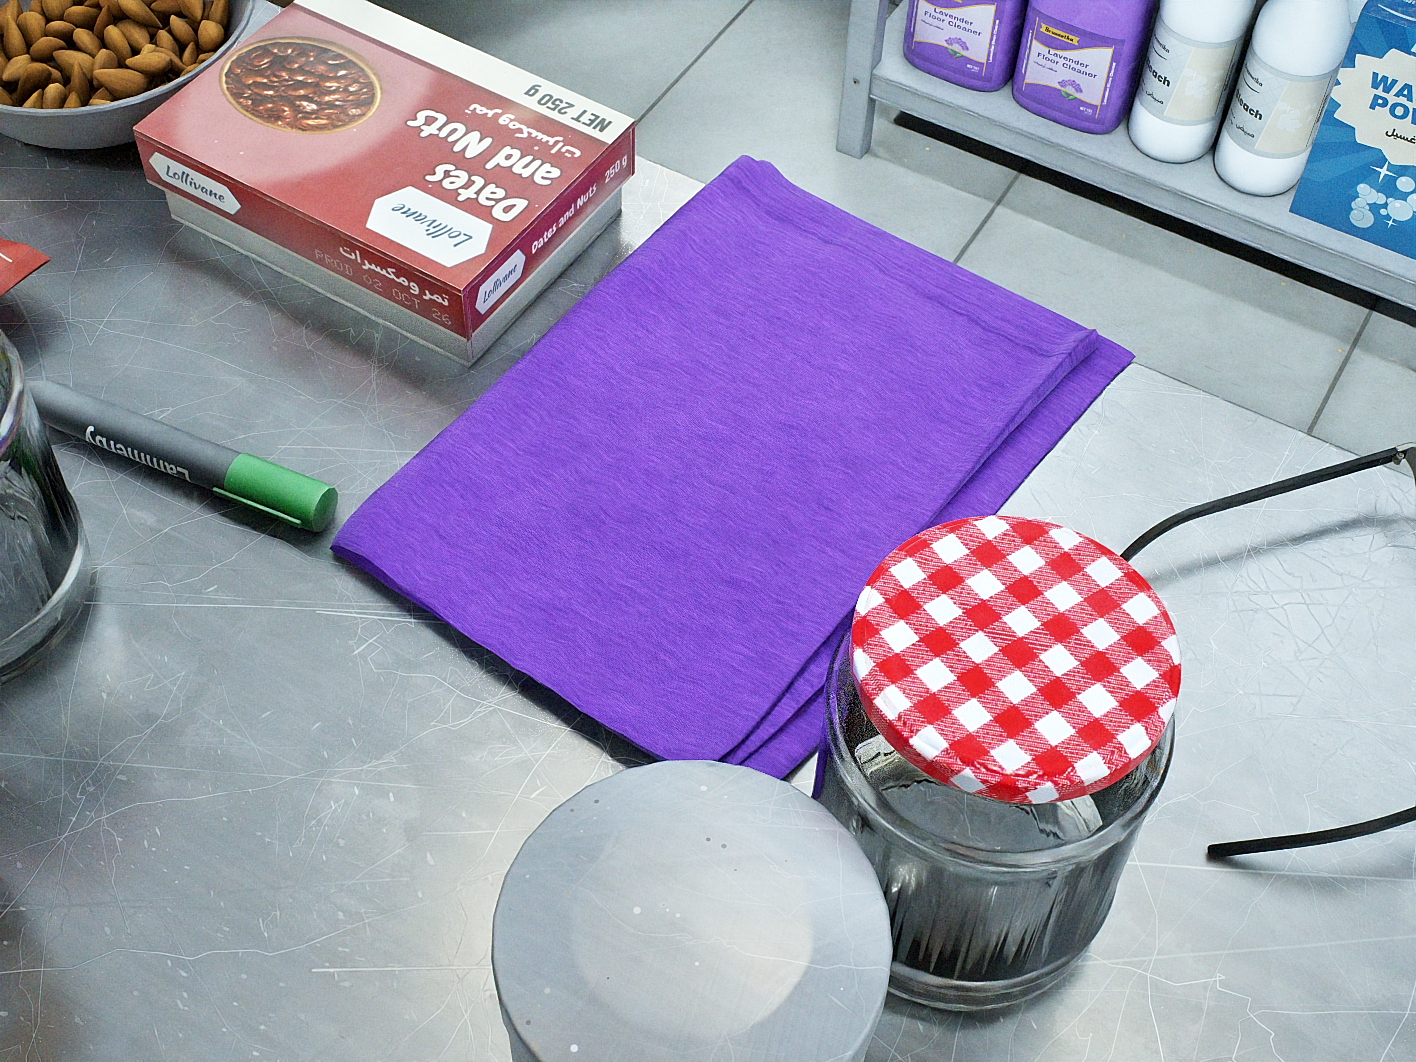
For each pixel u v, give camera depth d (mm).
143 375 710
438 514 659
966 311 736
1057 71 1884
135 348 718
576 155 722
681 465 679
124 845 589
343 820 597
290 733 616
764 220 764
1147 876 592
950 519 675
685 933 446
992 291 748
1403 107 1716
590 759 613
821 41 2197
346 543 652
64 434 691
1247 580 665
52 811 596
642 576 648
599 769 610
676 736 604
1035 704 473
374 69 750
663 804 470
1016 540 505
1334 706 633
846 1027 438
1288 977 572
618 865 458
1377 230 1822
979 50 1918
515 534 658
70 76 789
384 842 592
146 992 559
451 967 567
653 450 683
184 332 724
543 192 708
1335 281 1974
